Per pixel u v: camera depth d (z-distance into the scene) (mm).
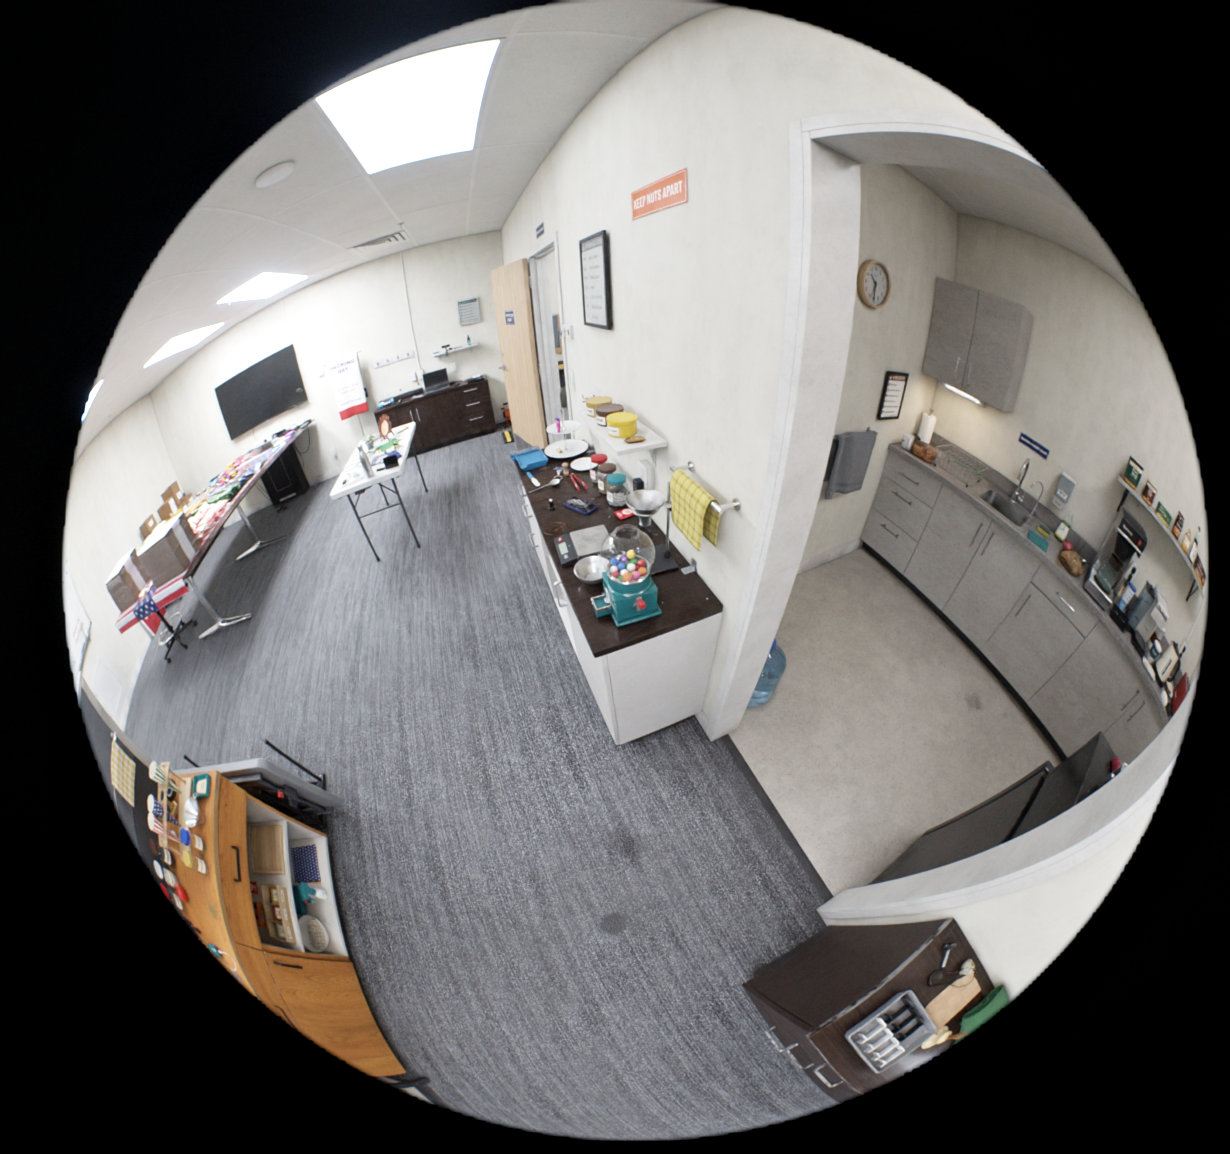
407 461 4217
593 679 1550
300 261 1623
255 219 569
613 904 1110
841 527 2415
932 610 2169
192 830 395
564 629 2202
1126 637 730
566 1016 706
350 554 2818
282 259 1342
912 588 2316
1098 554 991
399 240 2396
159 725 1182
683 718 1676
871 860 1117
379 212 1450
